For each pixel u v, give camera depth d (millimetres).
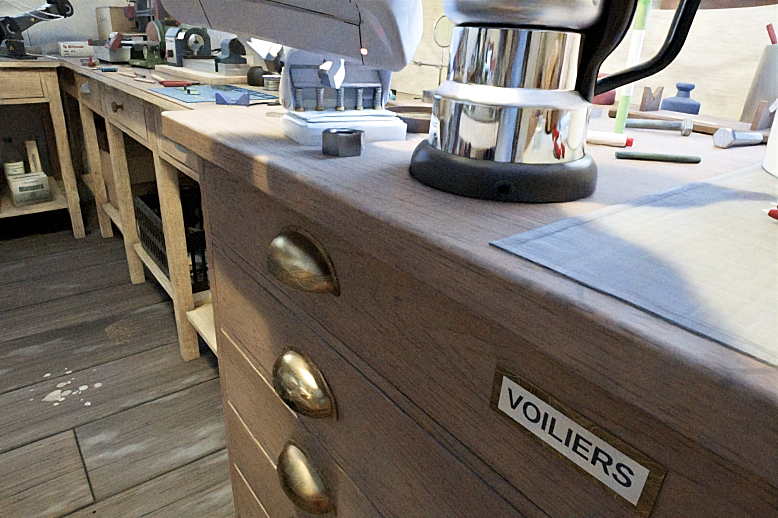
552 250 223
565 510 250
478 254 218
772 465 140
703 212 285
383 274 332
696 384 152
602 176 357
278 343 506
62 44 2264
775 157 379
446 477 325
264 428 600
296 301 450
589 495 236
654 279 200
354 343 383
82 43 2363
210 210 584
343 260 369
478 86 290
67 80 2327
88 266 2106
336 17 329
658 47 817
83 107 2139
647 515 211
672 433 196
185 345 1512
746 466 145
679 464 196
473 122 291
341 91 446
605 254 221
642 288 192
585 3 263
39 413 1296
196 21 382
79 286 1939
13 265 2078
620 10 274
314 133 412
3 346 1556
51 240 2335
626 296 185
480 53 285
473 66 290
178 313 1465
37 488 1086
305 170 337
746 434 143
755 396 139
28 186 2243
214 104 963
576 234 242
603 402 219
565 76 283
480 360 276
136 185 2114
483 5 269
